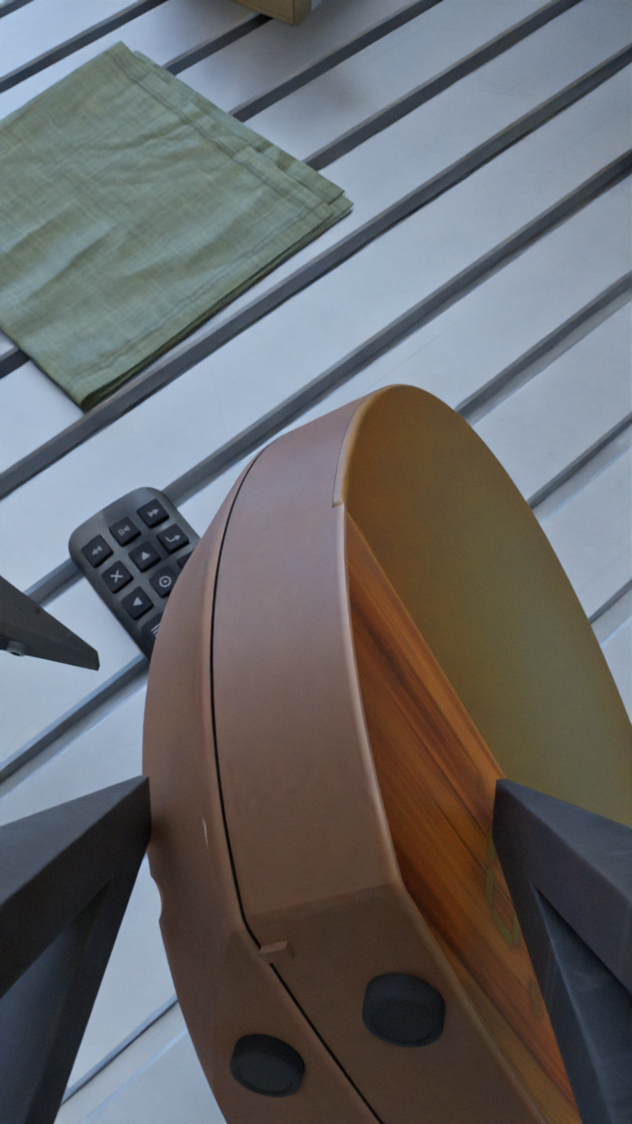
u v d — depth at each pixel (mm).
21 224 422
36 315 397
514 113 452
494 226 422
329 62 477
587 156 439
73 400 387
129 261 412
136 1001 293
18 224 422
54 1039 106
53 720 331
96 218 422
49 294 404
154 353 393
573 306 403
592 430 377
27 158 439
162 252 413
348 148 456
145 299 403
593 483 367
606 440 379
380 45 473
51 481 371
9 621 200
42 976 113
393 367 391
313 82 463
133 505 344
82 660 210
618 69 481
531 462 371
